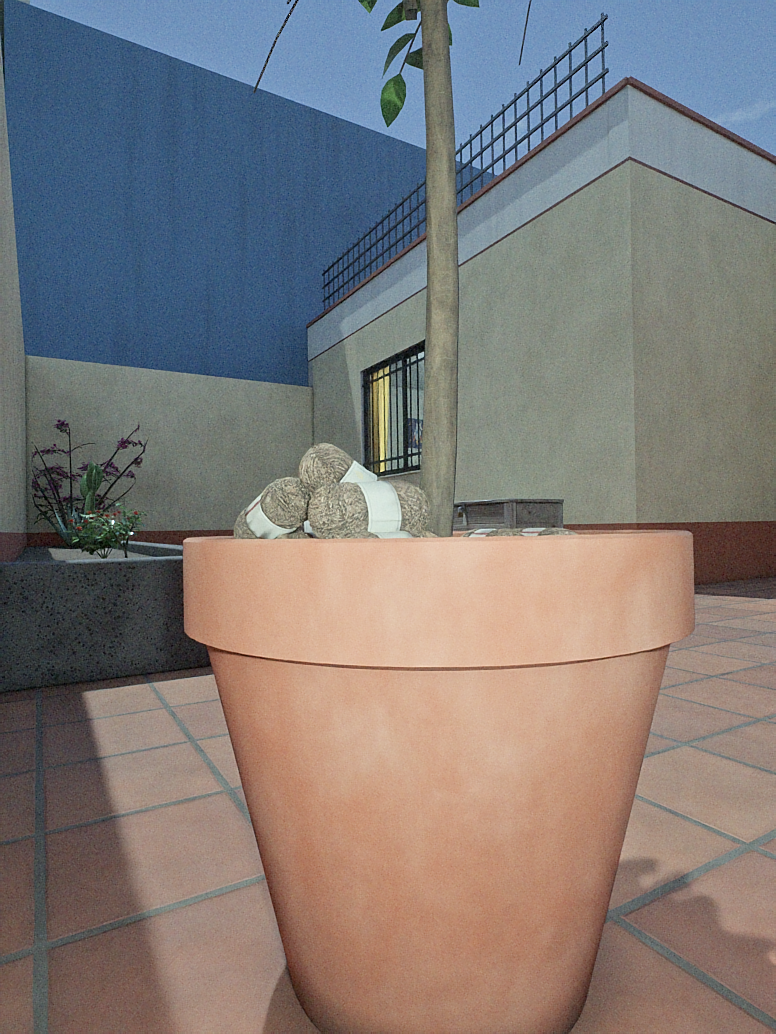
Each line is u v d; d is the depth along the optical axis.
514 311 4.416
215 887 0.664
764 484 4.233
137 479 6.589
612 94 3.638
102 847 0.752
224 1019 0.485
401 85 0.868
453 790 0.375
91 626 1.585
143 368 6.637
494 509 3.819
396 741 0.371
